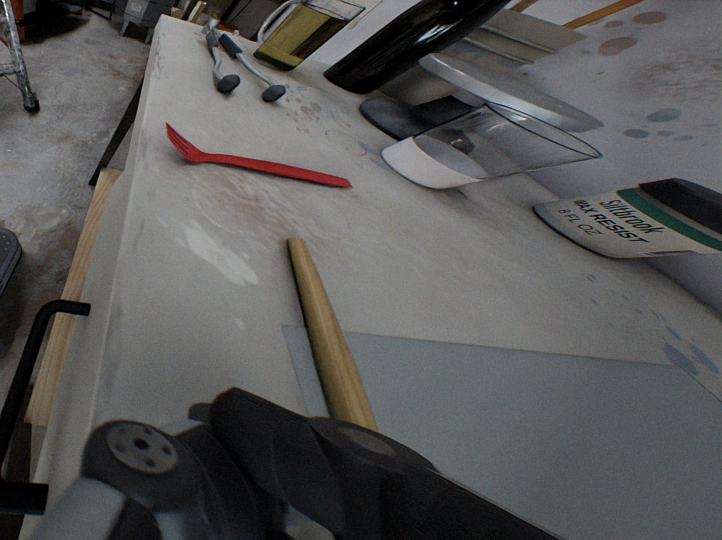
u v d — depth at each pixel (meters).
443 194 0.256
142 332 0.109
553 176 0.338
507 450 0.112
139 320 0.112
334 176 0.222
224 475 0.057
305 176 0.209
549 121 0.235
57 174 1.143
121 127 0.727
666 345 0.182
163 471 0.050
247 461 0.060
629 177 0.292
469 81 0.253
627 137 0.301
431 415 0.114
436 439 0.108
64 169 1.172
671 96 0.286
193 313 0.120
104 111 1.558
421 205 0.232
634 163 0.292
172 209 0.159
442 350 0.137
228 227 0.160
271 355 0.115
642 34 0.316
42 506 0.123
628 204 0.228
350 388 0.102
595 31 0.349
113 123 1.498
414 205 0.229
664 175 0.275
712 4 0.283
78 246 0.732
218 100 0.278
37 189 1.063
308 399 0.107
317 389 0.110
